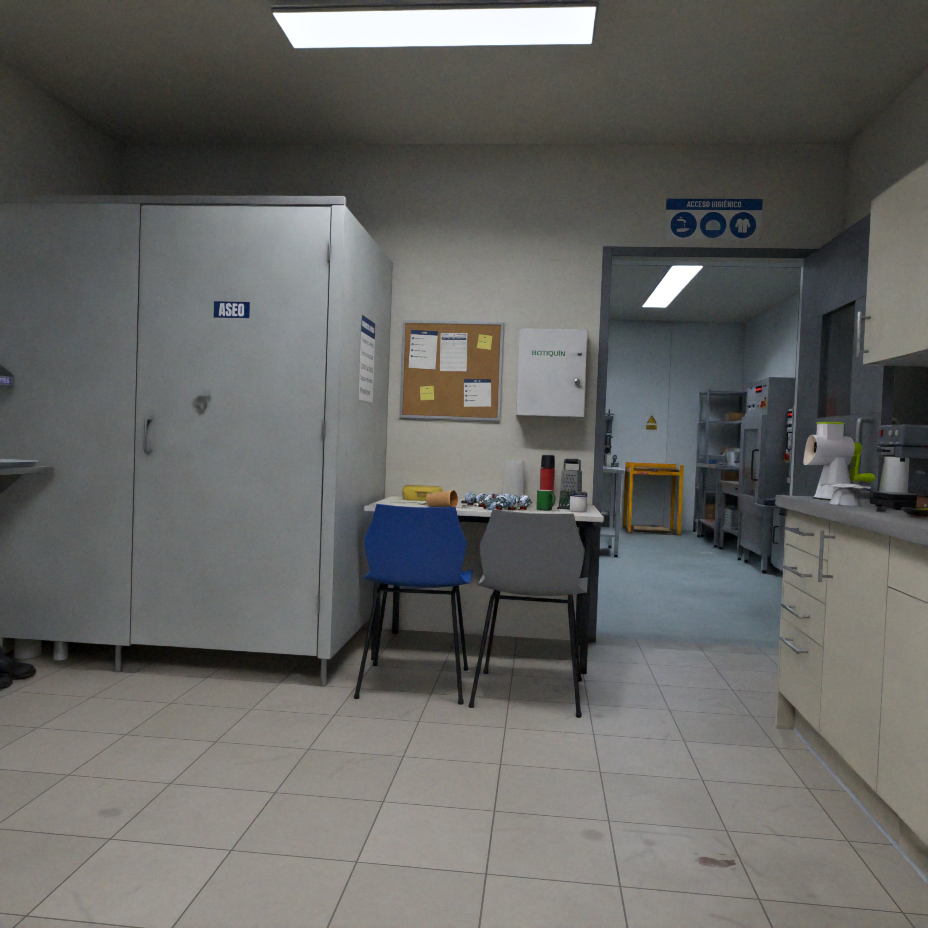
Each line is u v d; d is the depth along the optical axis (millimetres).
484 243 4237
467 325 4243
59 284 3382
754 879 1946
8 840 2000
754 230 4089
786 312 8230
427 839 2082
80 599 3409
